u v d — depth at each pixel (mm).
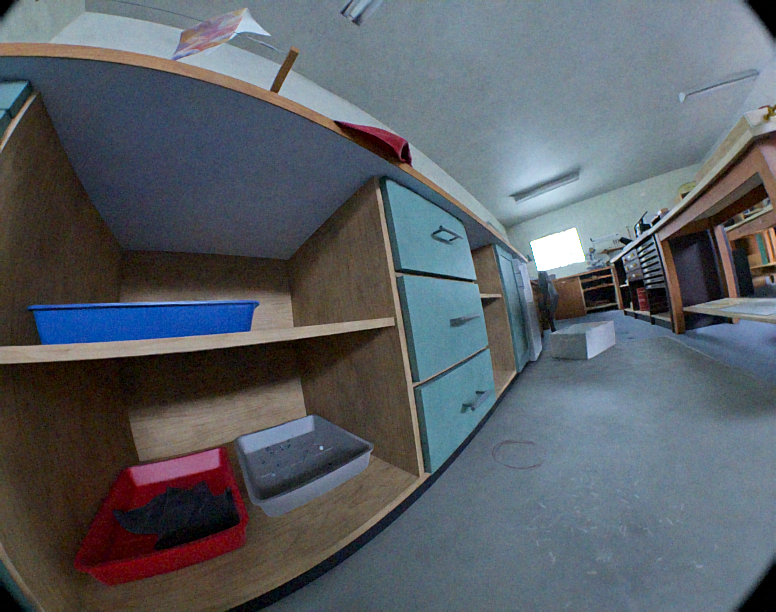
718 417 202
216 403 638
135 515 198
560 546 206
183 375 583
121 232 414
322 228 686
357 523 292
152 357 523
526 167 2624
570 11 569
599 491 278
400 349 443
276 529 272
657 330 1133
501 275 1096
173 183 347
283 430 653
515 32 871
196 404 591
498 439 642
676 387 440
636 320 1728
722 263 568
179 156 290
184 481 367
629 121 1403
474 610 149
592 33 661
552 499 322
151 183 318
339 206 606
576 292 3472
